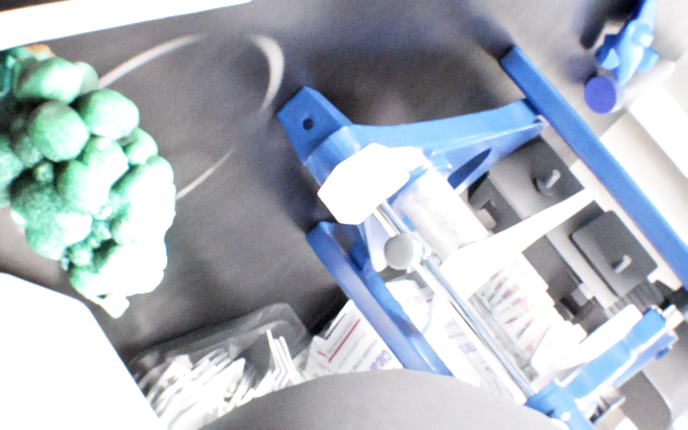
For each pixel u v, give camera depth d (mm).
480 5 342
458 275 337
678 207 880
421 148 331
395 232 294
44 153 171
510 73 399
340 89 326
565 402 270
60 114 169
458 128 356
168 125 269
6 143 174
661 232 373
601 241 540
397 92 362
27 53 186
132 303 365
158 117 262
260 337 488
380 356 558
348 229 451
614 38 464
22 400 246
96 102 172
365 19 293
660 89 889
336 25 285
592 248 534
